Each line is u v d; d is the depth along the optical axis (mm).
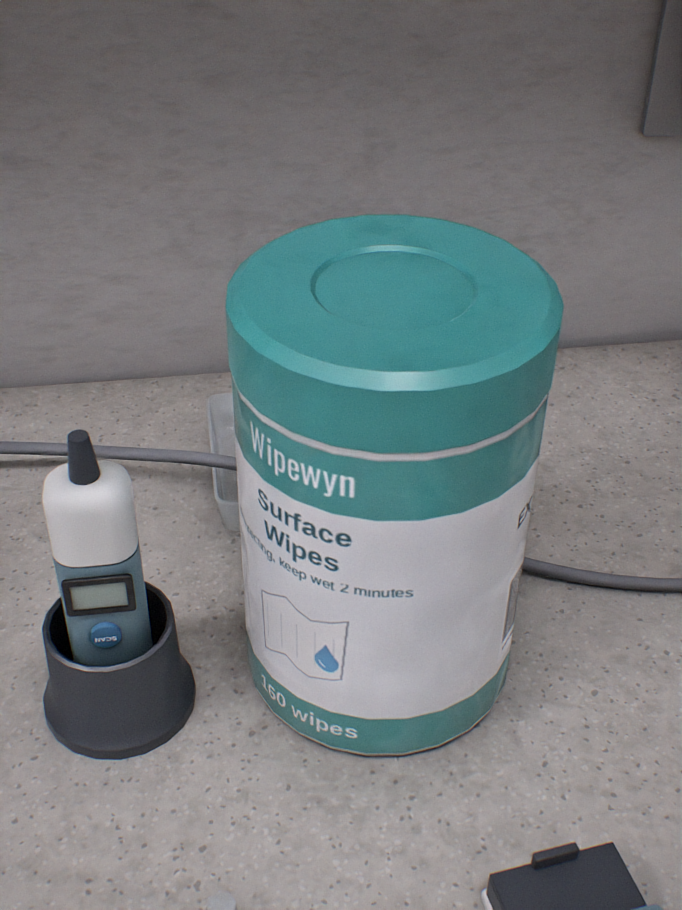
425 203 689
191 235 680
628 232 721
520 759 501
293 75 630
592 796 487
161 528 616
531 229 710
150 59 613
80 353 718
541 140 674
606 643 555
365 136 657
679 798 487
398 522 414
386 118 652
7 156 635
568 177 691
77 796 484
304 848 466
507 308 412
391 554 424
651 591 582
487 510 425
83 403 705
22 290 686
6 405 703
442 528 420
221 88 628
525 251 719
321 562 434
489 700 510
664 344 764
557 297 423
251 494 447
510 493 431
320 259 438
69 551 449
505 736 511
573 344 768
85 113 626
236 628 560
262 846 467
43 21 594
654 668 543
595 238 720
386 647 455
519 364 390
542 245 718
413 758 501
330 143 657
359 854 464
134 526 457
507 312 409
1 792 485
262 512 443
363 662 461
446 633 456
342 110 646
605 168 691
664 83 657
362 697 474
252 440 428
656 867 461
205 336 724
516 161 680
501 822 476
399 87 642
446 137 665
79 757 500
